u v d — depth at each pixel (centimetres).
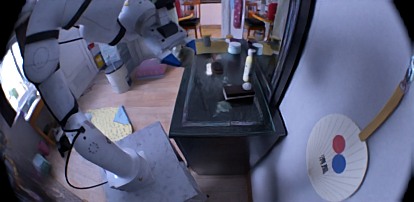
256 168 77.9
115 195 31.8
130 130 124.7
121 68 148.8
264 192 59.3
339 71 18.4
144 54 205.3
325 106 24.3
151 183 36.4
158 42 22.4
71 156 98.6
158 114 141.0
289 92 42.4
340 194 13.0
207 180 95.7
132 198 32.2
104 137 23.1
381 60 6.4
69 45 124.6
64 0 5.0
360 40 10.2
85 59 177.0
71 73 144.9
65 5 5.8
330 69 21.2
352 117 15.4
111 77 144.4
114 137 119.8
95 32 15.7
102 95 170.1
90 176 88.2
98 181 86.7
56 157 91.6
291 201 33.3
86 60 180.8
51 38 6.6
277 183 46.9
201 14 301.1
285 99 45.6
